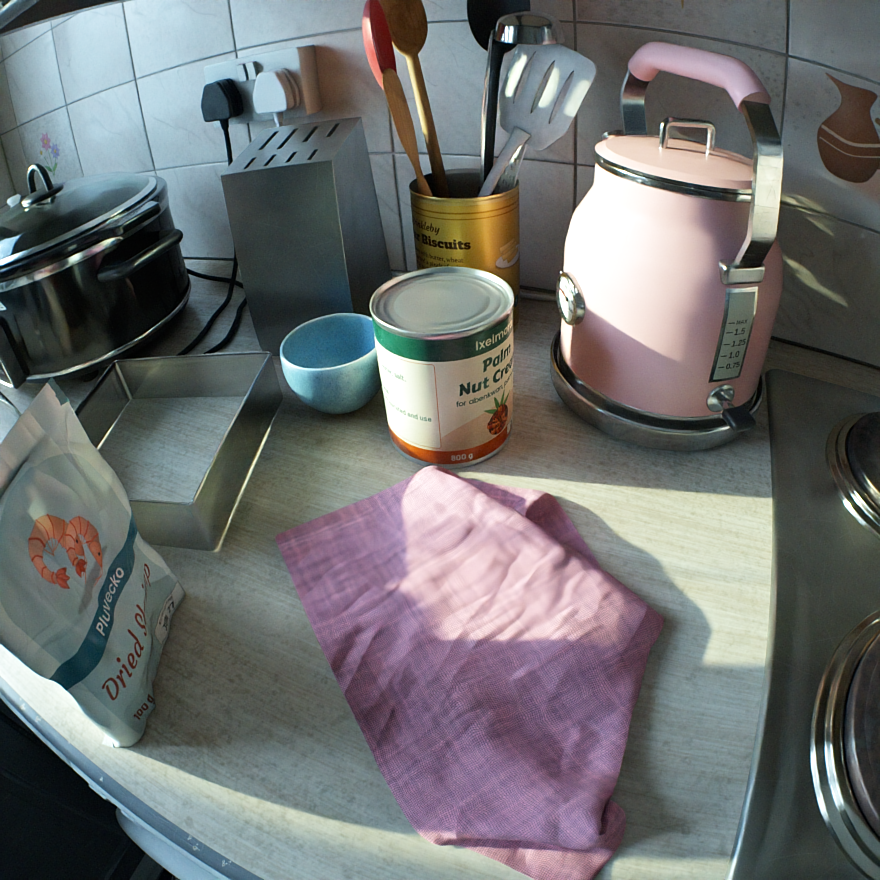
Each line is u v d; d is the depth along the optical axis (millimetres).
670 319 367
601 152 367
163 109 646
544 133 435
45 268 465
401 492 413
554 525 391
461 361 377
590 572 338
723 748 261
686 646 313
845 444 405
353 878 228
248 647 336
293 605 358
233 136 644
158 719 296
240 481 436
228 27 534
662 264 351
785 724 258
